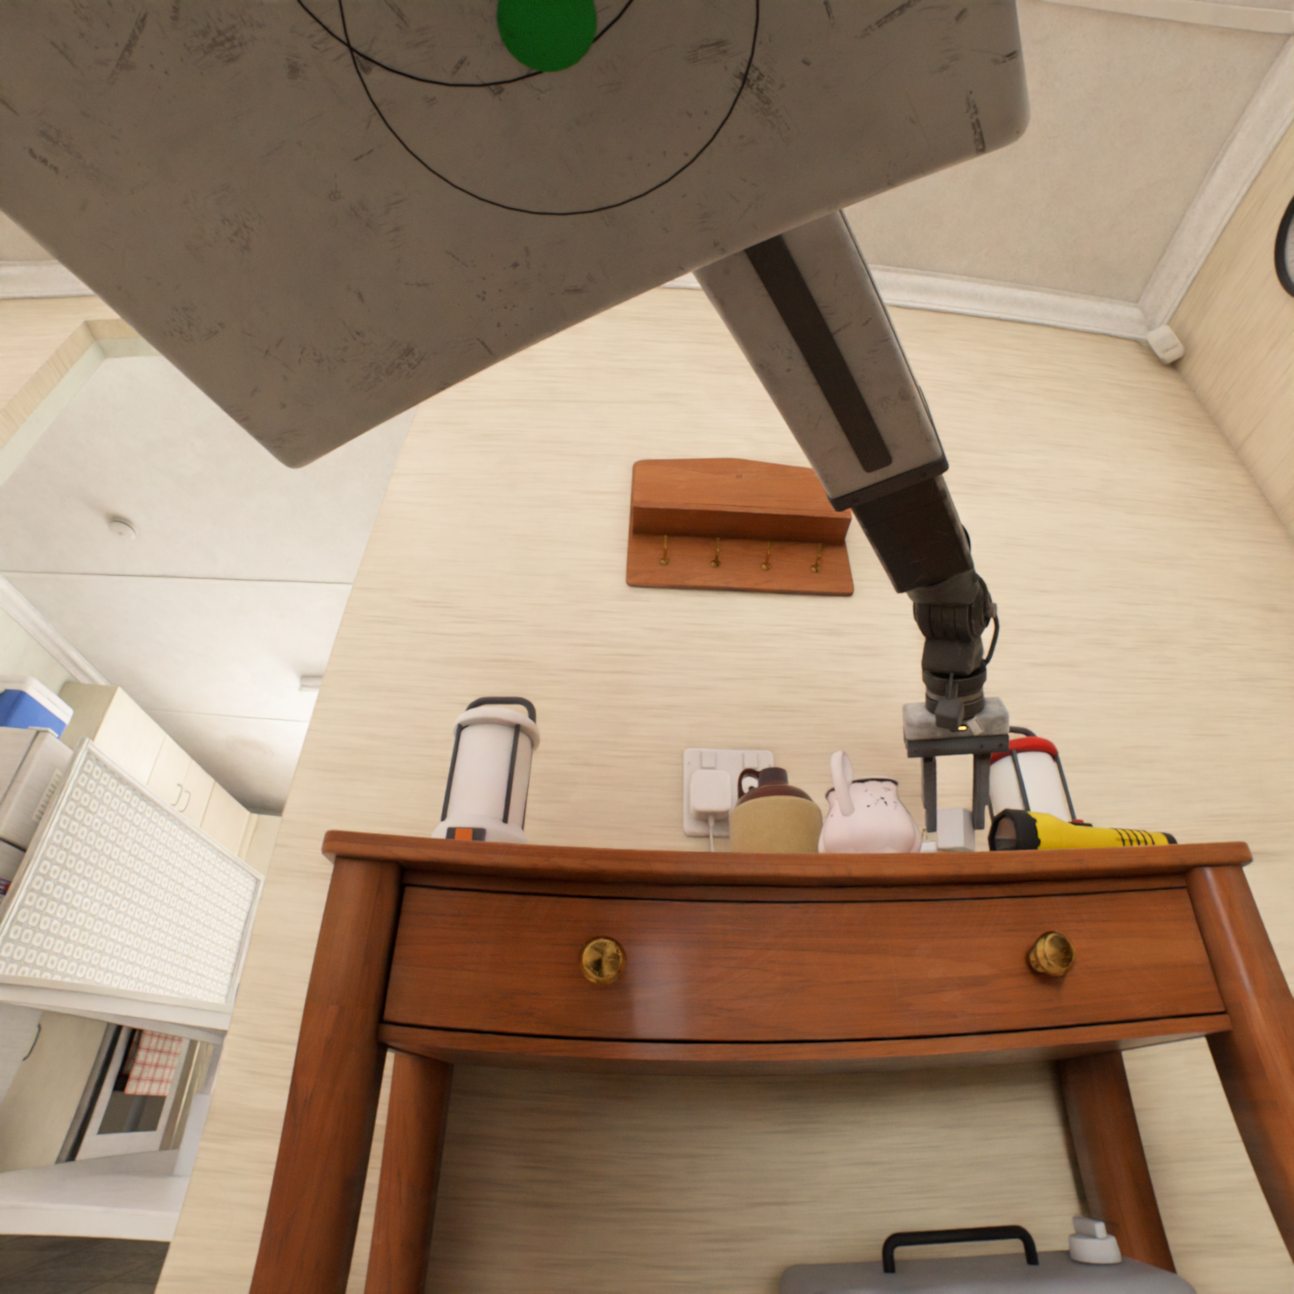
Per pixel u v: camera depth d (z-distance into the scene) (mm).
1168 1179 667
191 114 202
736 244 246
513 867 531
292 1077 436
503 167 222
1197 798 946
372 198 229
